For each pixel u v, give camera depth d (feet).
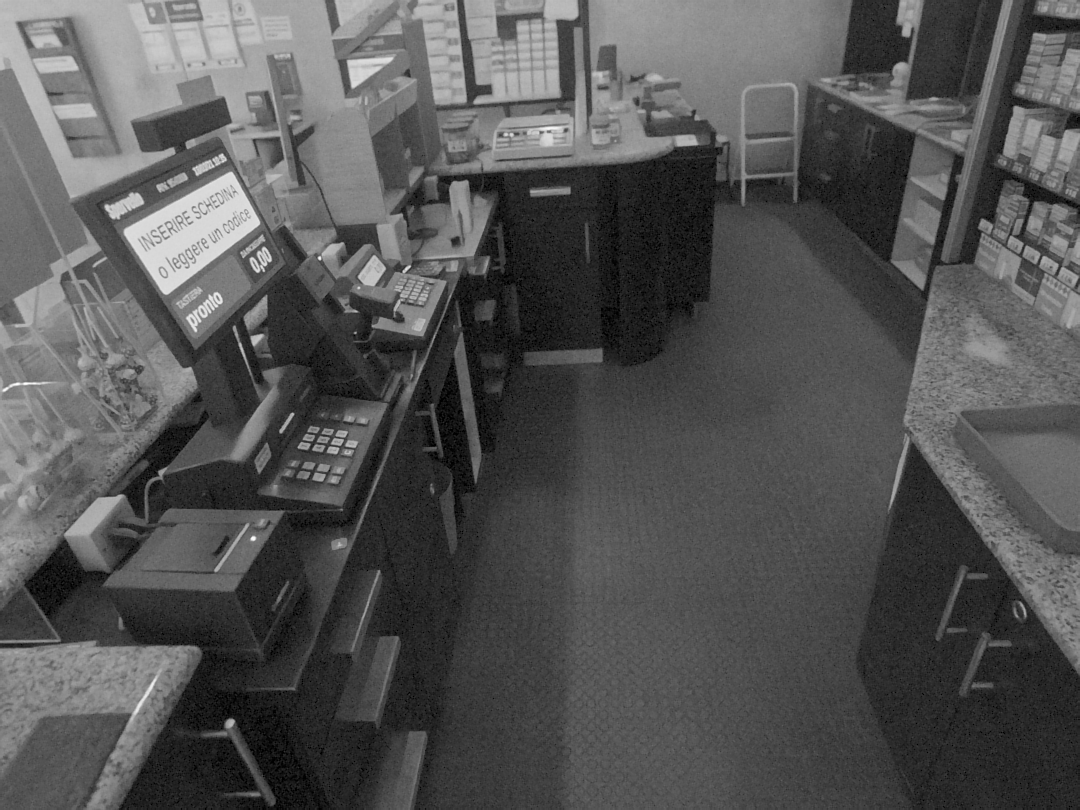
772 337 10.827
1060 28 5.099
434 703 5.141
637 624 6.285
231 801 2.761
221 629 2.706
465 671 5.996
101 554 3.258
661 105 13.191
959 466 3.735
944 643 3.943
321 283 4.169
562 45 16.413
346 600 3.476
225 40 16.663
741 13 15.935
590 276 9.617
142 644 2.831
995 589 3.406
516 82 16.077
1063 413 3.898
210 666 2.822
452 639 5.833
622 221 9.207
